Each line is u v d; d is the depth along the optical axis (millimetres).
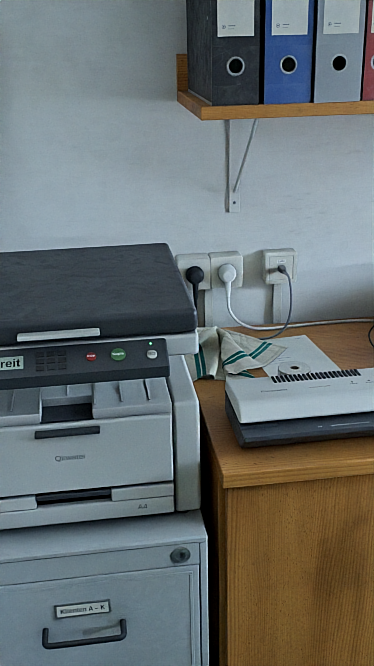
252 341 1663
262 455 1243
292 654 1391
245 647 1368
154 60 1527
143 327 1147
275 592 1329
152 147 1592
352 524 1295
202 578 1272
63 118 1545
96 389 1254
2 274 1325
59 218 1622
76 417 1197
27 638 1265
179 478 1259
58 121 1546
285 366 1420
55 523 1245
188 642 1318
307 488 1253
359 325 1748
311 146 1639
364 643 1406
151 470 1232
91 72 1519
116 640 1240
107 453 1208
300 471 1214
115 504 1247
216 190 1646
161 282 1268
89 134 1564
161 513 1296
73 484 1221
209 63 1269
